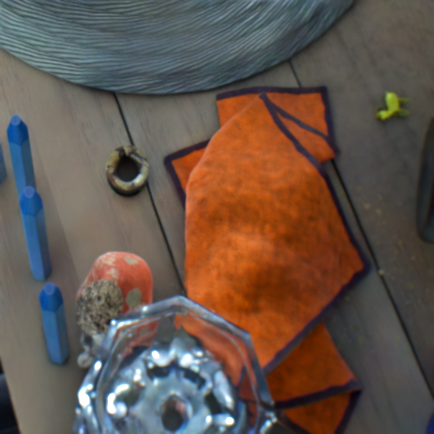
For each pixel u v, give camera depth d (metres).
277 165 0.649
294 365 0.618
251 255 0.622
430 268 0.651
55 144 0.688
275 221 0.633
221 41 0.711
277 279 0.617
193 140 0.687
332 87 0.700
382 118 0.683
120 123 0.693
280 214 0.634
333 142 0.665
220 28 0.715
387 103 0.689
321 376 0.612
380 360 0.629
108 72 0.703
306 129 0.672
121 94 0.701
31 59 0.708
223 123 0.682
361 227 0.662
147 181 0.677
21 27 0.718
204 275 0.631
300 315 0.612
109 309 0.560
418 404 0.619
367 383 0.624
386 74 0.703
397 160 0.679
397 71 0.703
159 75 0.701
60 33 0.715
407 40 0.712
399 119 0.690
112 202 0.671
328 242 0.640
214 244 0.636
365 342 0.634
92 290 0.565
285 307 0.613
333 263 0.637
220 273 0.626
